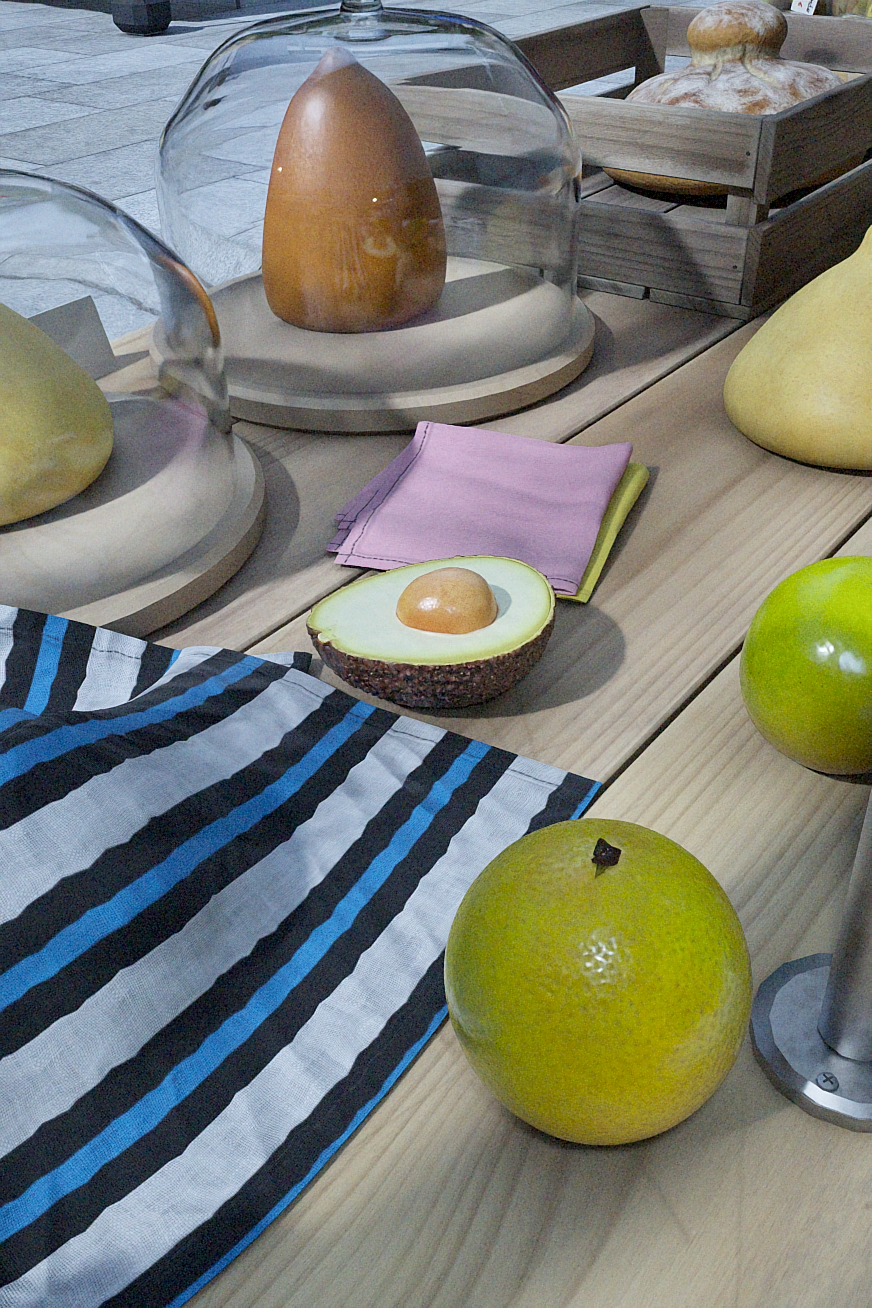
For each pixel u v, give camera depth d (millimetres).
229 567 537
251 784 414
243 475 585
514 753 444
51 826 329
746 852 401
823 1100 321
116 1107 318
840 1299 282
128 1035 325
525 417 682
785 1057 330
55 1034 317
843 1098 319
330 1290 286
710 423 672
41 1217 300
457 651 435
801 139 768
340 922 377
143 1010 329
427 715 463
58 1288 286
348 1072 332
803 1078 324
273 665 477
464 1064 336
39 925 319
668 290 821
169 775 378
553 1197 304
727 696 470
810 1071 326
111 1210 301
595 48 1081
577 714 462
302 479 625
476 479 600
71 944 320
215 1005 345
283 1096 327
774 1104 324
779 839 405
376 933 372
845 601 395
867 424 594
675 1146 314
